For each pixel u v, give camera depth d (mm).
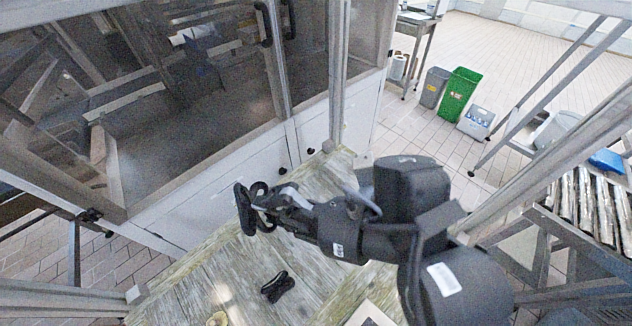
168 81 761
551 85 2820
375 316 419
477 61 3311
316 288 475
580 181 643
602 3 166
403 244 145
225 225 585
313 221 218
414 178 135
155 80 859
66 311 289
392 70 2215
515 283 1008
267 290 461
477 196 1427
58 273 1010
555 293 654
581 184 631
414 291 98
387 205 165
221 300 447
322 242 200
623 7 157
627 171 1013
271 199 221
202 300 444
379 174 167
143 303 427
